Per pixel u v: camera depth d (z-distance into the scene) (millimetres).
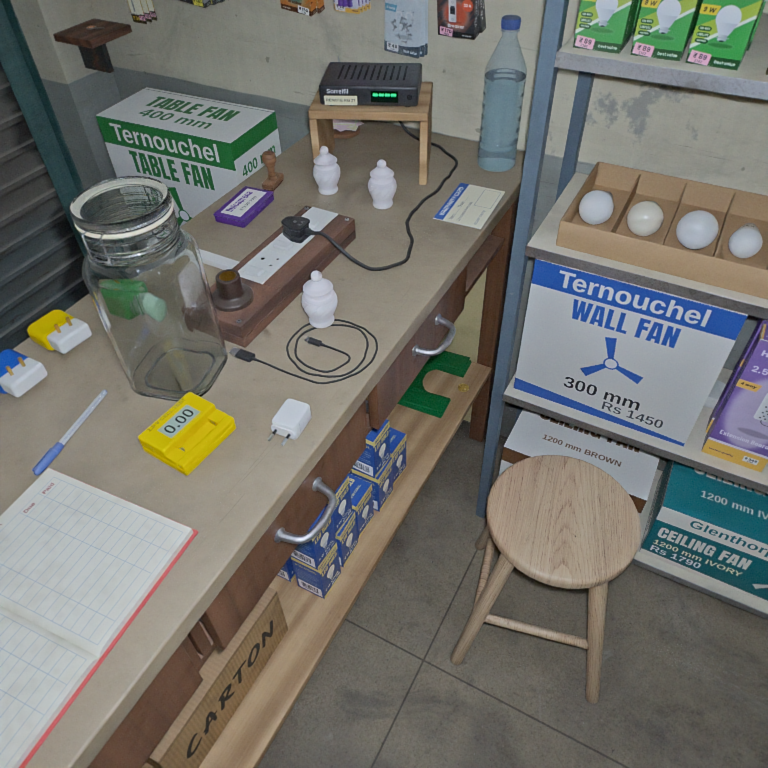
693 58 851
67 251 2001
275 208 1199
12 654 613
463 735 1379
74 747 564
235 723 1111
